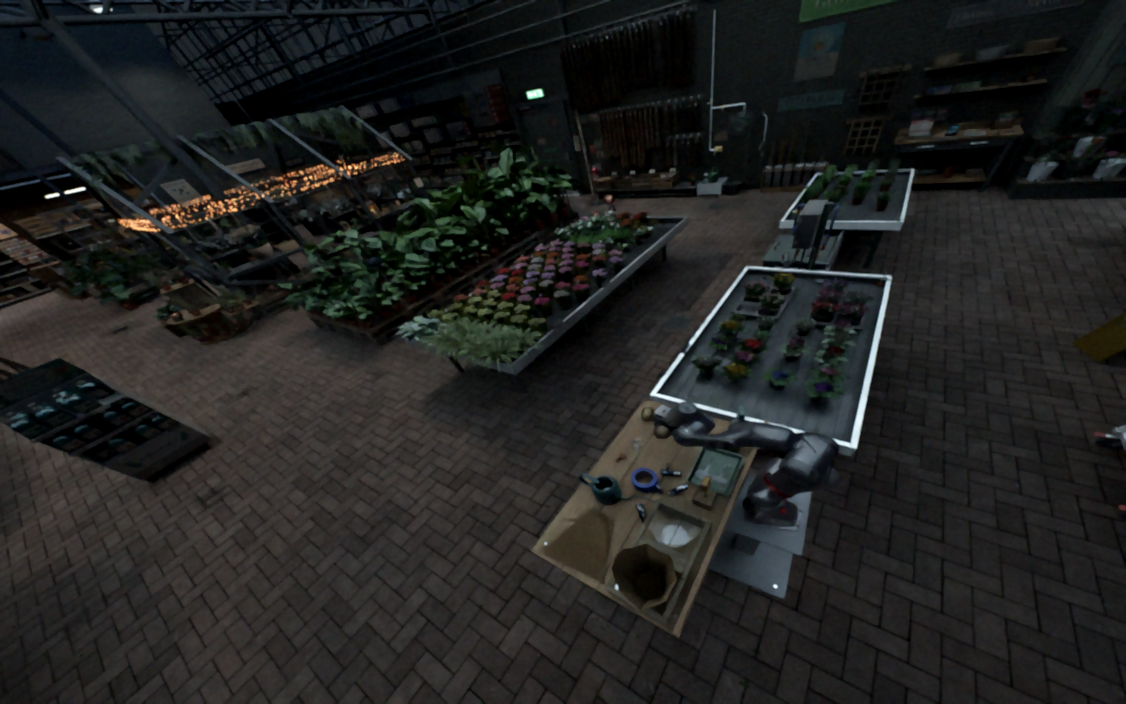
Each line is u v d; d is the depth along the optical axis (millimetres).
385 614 2203
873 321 2581
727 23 5611
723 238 5640
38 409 2850
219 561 2691
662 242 4479
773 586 1958
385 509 2797
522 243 6317
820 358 2223
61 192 9114
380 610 2226
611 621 1976
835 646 1742
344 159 8255
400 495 2875
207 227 10795
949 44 4775
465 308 3650
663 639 1876
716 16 5609
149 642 2316
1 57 8029
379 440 3412
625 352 3815
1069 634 1638
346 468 3209
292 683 2007
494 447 3099
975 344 3072
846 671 1669
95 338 7035
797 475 1126
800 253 3694
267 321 6200
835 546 2073
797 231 3002
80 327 7755
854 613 1826
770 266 3745
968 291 3630
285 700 1951
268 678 2046
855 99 5580
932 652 1669
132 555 2869
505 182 6171
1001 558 1898
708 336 2772
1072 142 4739
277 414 4025
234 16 5503
